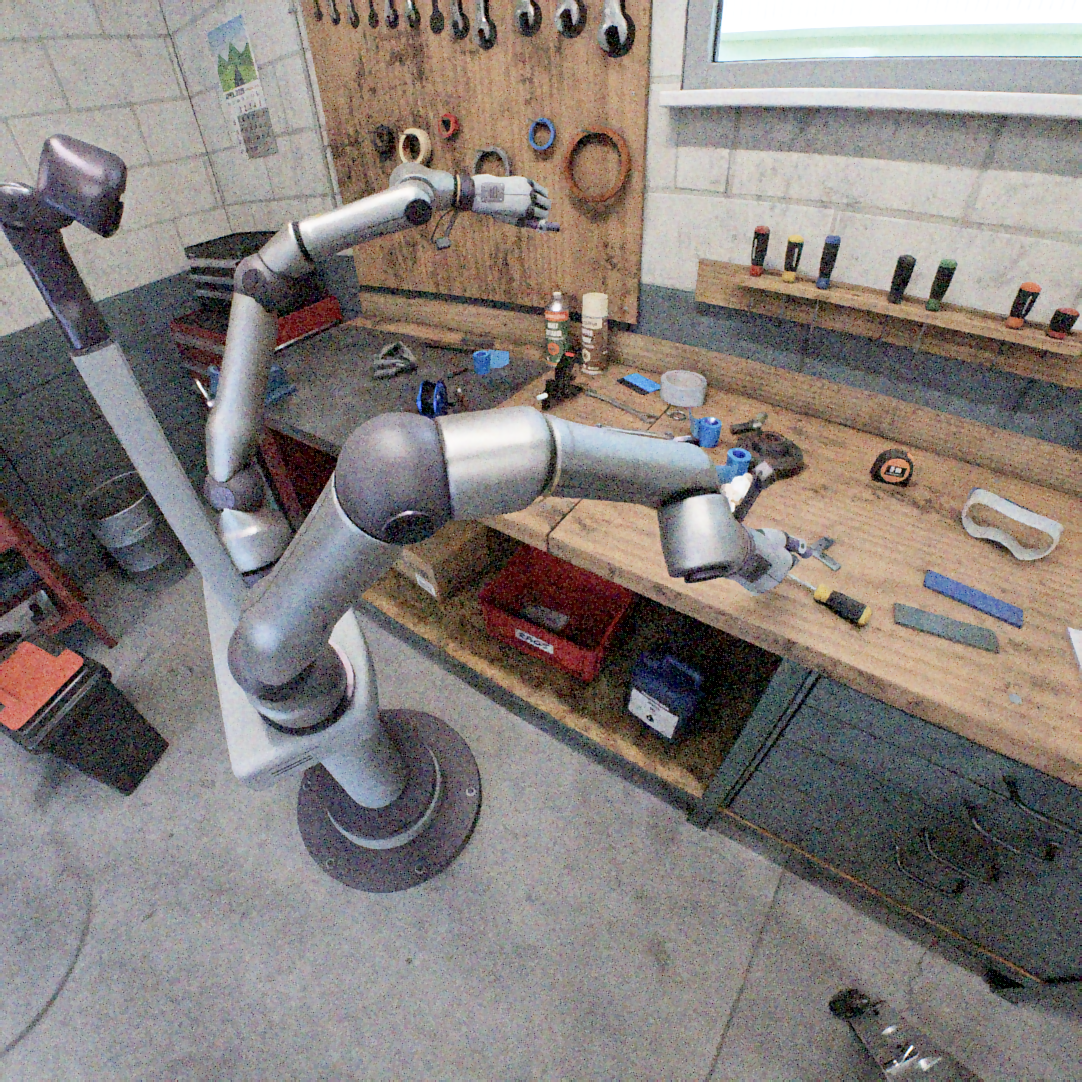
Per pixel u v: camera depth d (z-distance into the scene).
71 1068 0.877
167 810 1.342
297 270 0.738
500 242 1.344
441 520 0.363
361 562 0.385
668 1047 0.902
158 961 1.045
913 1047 0.593
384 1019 0.968
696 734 1.306
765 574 0.577
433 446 0.343
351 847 1.229
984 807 0.660
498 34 0.992
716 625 0.738
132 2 1.467
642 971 1.016
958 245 0.771
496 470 0.354
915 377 0.941
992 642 0.612
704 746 1.278
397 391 1.309
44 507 1.877
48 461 1.838
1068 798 0.561
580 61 0.940
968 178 0.710
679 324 1.209
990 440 0.889
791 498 0.889
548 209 0.843
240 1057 0.909
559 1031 0.940
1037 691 0.555
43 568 1.528
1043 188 0.656
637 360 1.314
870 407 1.011
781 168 0.874
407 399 1.268
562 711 1.396
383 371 1.367
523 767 1.432
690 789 1.194
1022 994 0.837
